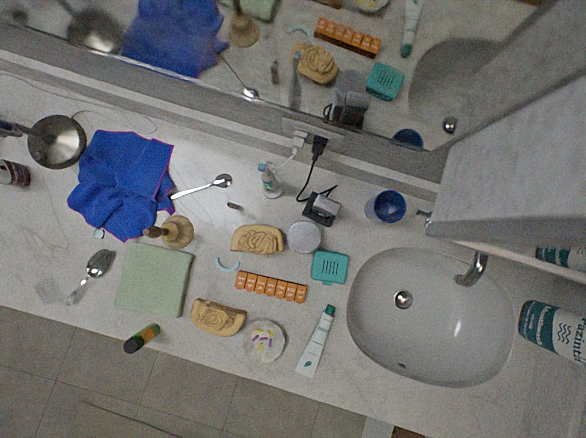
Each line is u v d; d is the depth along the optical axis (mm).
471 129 369
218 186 712
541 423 651
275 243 667
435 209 412
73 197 690
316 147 535
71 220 710
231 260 709
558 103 252
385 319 874
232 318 658
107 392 1521
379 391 694
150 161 704
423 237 717
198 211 715
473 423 692
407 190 679
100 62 530
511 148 292
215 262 698
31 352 1529
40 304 697
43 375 1523
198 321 652
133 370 1529
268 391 1530
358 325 857
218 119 628
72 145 705
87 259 705
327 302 705
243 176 722
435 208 413
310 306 704
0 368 1523
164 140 725
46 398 1517
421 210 722
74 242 707
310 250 655
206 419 1518
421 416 692
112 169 706
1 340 1532
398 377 696
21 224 708
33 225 708
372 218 672
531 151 264
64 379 1523
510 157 289
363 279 877
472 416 693
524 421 689
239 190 719
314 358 689
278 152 696
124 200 692
